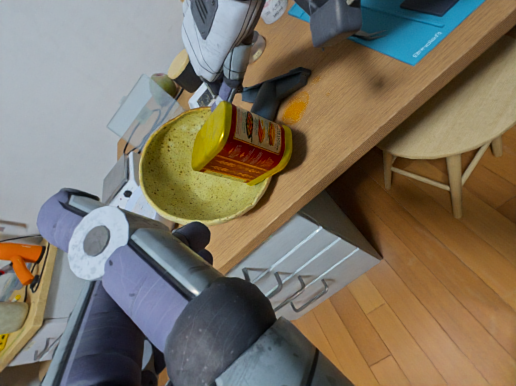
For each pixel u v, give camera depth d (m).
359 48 0.307
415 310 0.749
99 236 0.052
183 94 0.618
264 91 0.348
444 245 0.761
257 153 0.237
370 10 0.314
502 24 0.220
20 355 0.824
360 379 0.774
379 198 0.934
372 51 0.292
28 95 0.685
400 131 0.526
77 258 0.052
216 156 0.237
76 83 0.711
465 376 0.638
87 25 0.635
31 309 0.779
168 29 0.712
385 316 0.791
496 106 0.434
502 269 0.665
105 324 0.051
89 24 0.636
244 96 0.397
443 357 0.676
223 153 0.230
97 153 0.880
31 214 0.939
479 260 0.699
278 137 0.249
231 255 0.319
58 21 0.609
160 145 0.327
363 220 0.942
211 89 0.264
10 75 0.641
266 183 0.286
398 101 0.249
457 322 0.683
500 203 0.714
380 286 0.829
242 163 0.252
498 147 0.703
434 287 0.740
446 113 0.481
